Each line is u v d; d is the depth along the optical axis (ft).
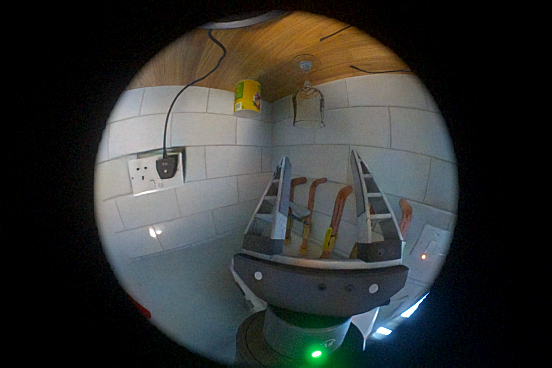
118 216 0.404
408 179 0.471
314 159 1.040
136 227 0.550
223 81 0.698
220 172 1.087
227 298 1.471
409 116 0.351
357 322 0.314
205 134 0.889
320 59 0.439
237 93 0.786
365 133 0.649
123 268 0.363
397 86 0.318
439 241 0.236
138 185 0.500
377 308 0.350
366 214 0.191
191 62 0.349
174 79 0.441
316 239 1.172
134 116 0.369
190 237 0.968
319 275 0.171
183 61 0.306
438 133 0.206
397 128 0.453
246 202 1.378
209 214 1.088
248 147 1.231
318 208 1.102
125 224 0.460
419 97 0.223
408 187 0.477
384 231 0.198
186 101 0.660
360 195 0.225
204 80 0.610
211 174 1.028
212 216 1.115
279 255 0.251
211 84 0.699
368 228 0.178
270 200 0.310
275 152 1.416
